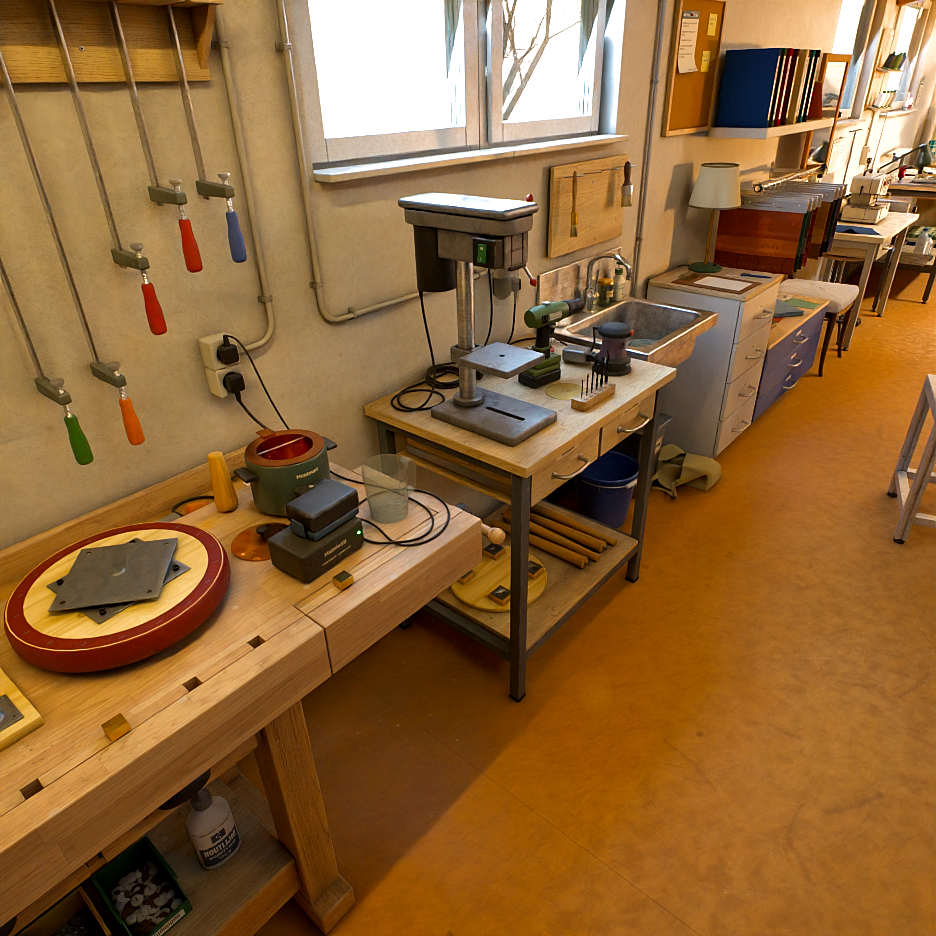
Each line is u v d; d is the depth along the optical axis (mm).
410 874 1589
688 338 2432
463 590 2146
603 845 1639
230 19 1313
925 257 5160
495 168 2033
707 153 3110
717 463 3098
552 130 2269
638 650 2198
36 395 1257
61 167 1174
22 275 1180
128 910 1286
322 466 1348
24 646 972
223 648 1042
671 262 3177
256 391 1626
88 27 1126
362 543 1258
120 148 1236
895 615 2314
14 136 1110
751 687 2054
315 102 1565
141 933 1253
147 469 1473
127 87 1214
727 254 3298
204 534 1203
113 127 1217
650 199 2831
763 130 2892
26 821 800
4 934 883
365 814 1722
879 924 1473
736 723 1941
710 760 1837
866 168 5408
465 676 2117
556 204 2279
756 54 2824
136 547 1151
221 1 1188
